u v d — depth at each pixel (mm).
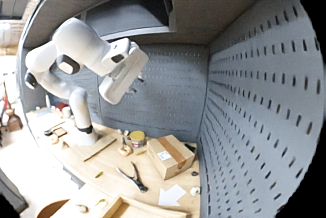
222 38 306
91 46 199
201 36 400
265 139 86
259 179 54
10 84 2532
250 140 131
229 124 250
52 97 1209
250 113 154
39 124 660
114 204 196
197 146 596
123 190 318
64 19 554
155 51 626
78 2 408
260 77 124
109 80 288
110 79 287
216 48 390
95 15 492
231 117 245
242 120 183
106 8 462
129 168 461
